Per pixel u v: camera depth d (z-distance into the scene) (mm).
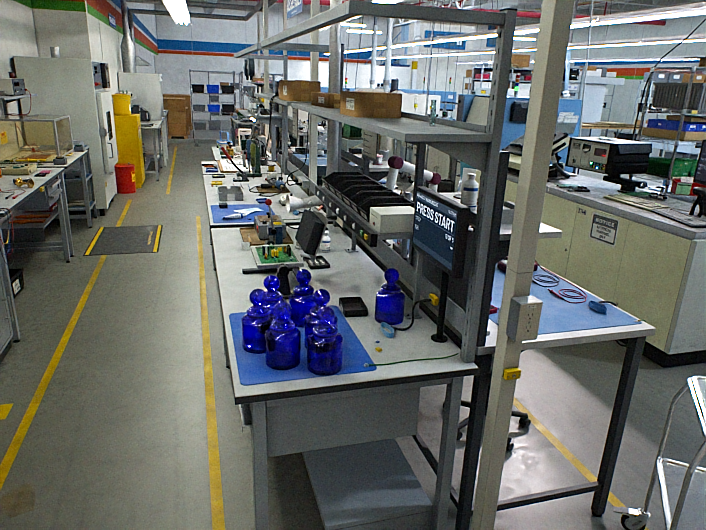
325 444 1731
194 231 6353
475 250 1630
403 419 1787
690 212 3719
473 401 1945
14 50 6232
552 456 2698
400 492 2005
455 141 1473
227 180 4628
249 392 1523
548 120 1389
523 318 1507
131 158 8415
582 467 2627
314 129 4202
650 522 2307
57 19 7149
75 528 2165
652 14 7248
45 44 7201
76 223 6496
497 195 1672
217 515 2255
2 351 3389
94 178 6681
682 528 1788
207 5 10381
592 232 4107
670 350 3487
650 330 2037
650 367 3611
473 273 1672
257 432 1594
